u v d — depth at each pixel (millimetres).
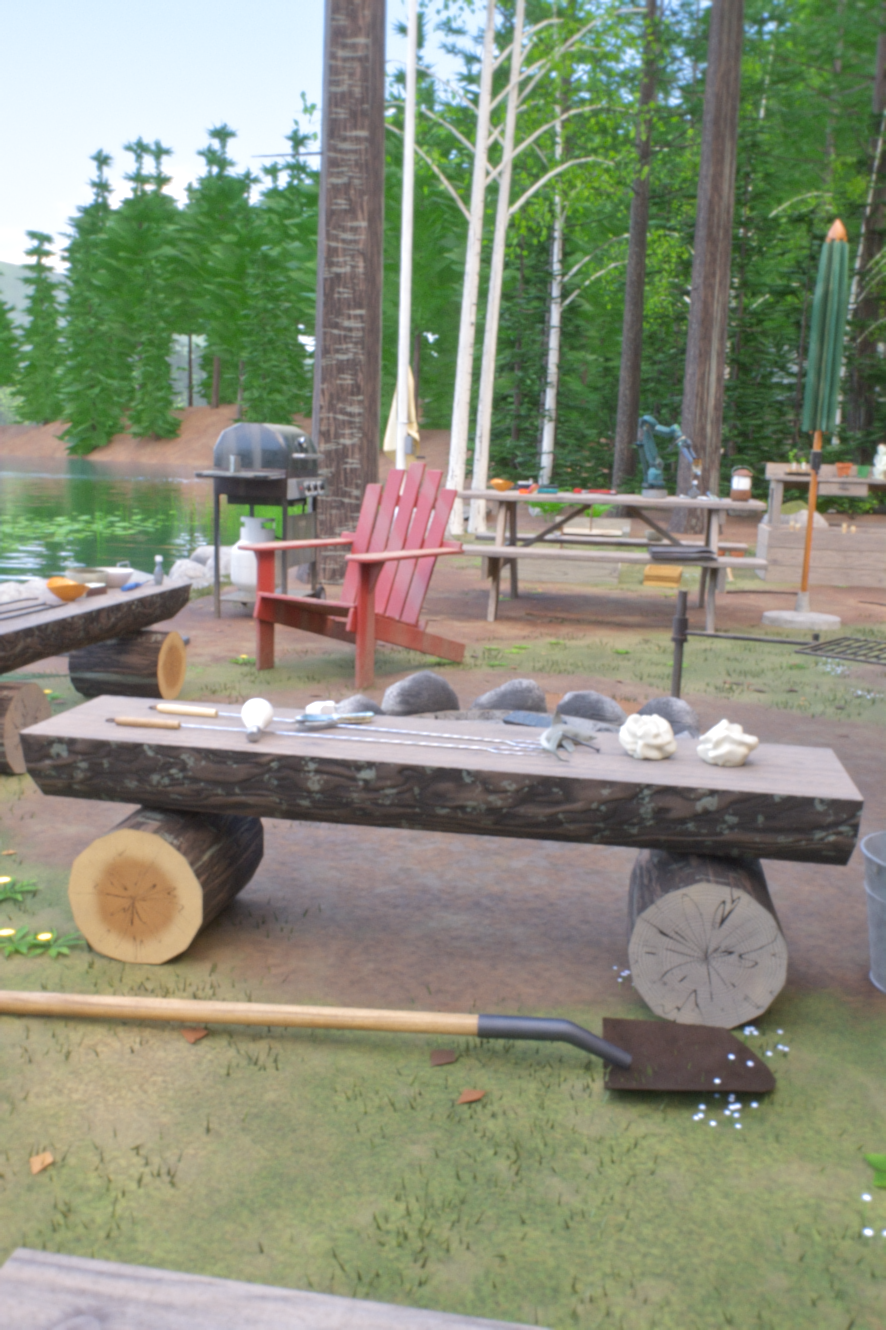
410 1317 1013
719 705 4571
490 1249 1393
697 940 1928
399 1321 1007
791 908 2498
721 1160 1586
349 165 7795
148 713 2280
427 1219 1444
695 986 1943
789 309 18182
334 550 8244
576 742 2132
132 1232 1402
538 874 2652
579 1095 1736
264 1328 994
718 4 14378
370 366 8133
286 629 6140
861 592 8904
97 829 2861
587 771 1961
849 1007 2048
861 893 2599
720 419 15273
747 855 1976
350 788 2016
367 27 7631
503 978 2117
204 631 5984
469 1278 1343
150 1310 1011
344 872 2624
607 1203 1486
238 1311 1013
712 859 2027
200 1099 1693
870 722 4354
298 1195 1482
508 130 13371
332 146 7778
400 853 2761
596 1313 1294
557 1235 1422
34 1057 1793
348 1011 1842
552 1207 1475
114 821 2926
